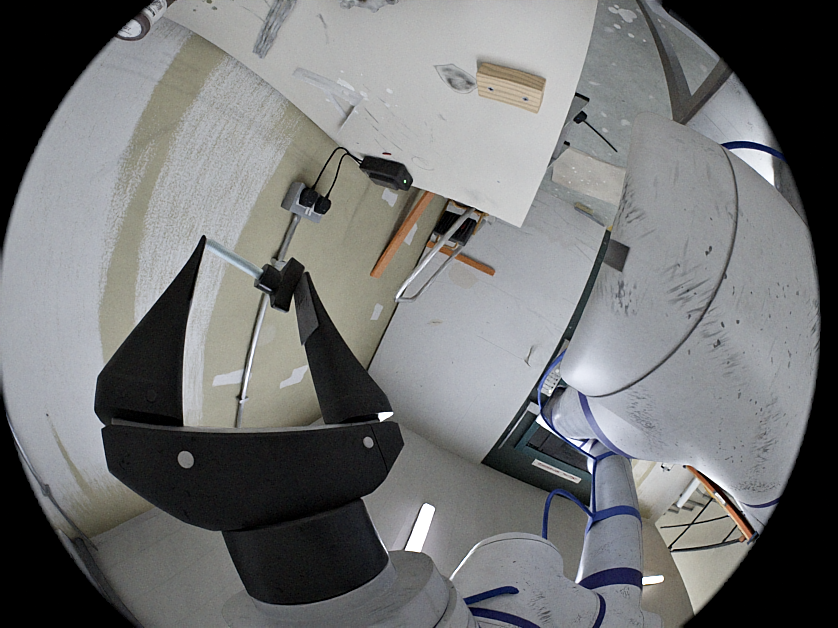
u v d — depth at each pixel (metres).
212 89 0.243
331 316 1.222
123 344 0.052
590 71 0.443
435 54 0.198
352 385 0.137
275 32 0.159
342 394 0.131
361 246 1.153
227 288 0.592
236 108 0.326
